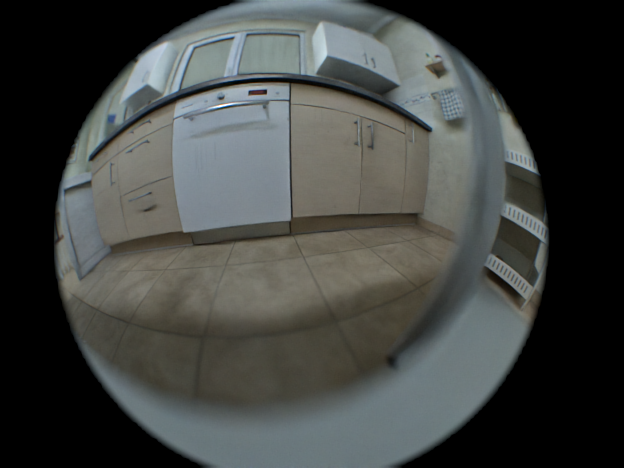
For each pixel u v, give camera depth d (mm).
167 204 543
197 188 557
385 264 544
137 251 610
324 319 332
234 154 543
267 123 516
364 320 316
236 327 299
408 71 454
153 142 378
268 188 646
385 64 522
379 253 630
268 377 193
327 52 469
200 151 490
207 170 538
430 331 126
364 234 849
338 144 635
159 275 440
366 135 636
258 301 388
